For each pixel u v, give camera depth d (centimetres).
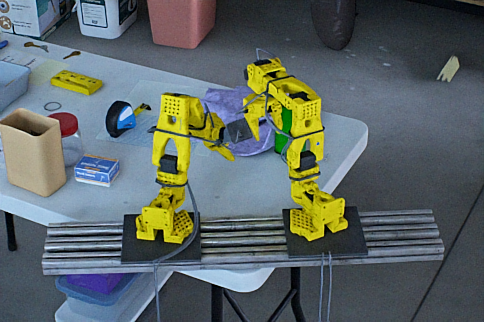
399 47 417.5
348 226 187.8
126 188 205.2
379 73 398.3
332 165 211.6
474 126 363.9
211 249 183.3
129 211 198.5
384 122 366.7
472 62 406.1
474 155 347.6
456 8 416.1
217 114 223.5
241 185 205.8
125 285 256.8
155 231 184.9
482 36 426.5
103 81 243.4
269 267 183.2
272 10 448.6
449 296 285.2
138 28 434.5
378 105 377.1
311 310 281.3
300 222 186.4
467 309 280.3
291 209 189.9
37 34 421.8
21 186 204.8
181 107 180.3
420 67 402.5
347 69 401.3
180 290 289.2
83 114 230.3
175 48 418.0
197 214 186.6
